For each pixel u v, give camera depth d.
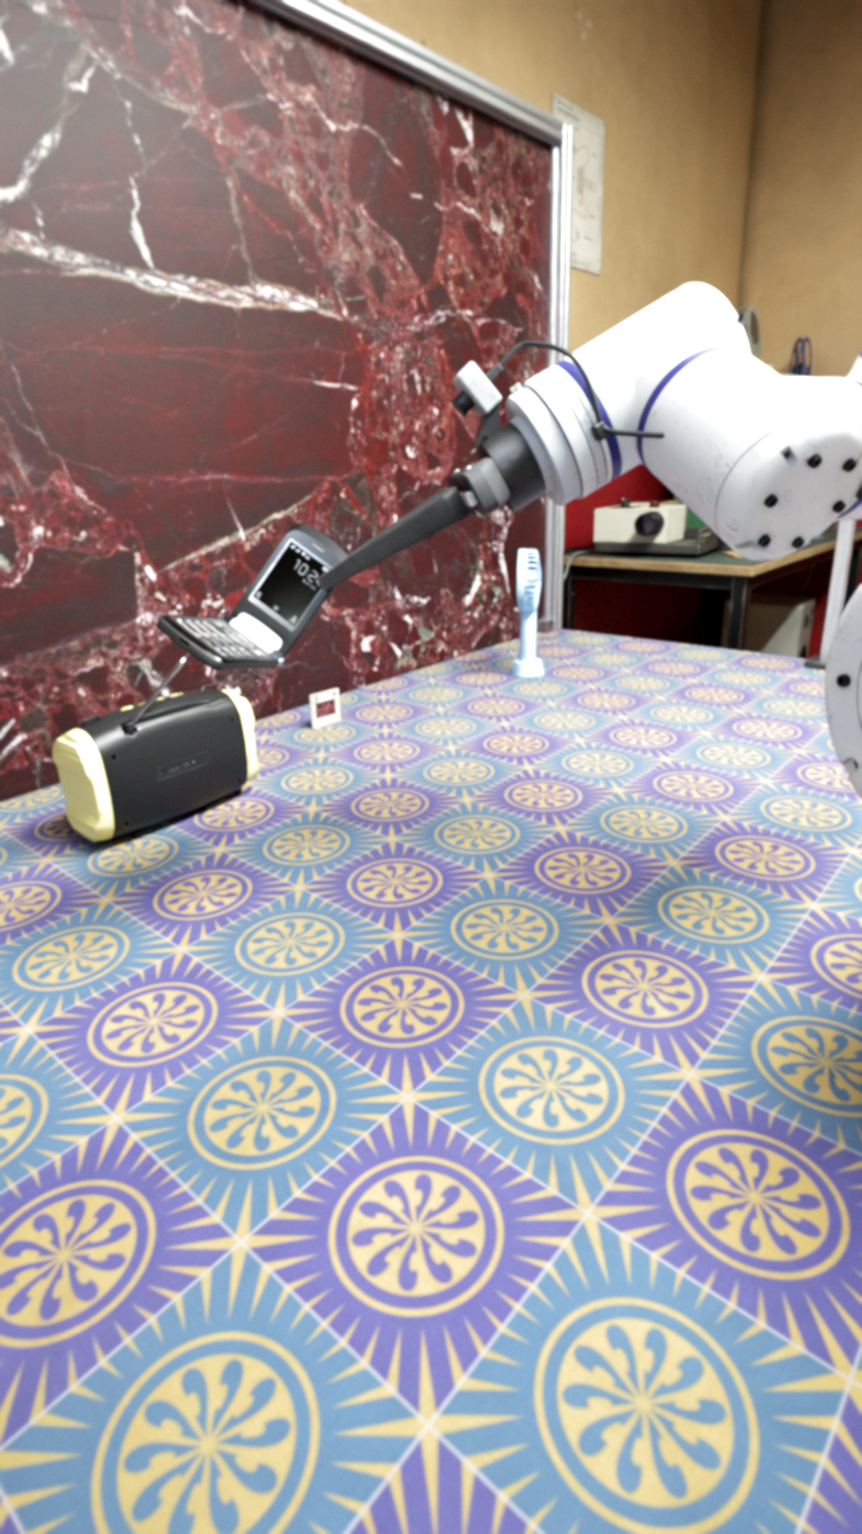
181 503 1.001
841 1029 0.497
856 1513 0.266
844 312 2.179
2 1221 0.389
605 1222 0.378
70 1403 0.309
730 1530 0.264
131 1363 0.323
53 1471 0.287
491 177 1.296
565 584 1.870
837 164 2.086
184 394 0.972
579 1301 0.342
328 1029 0.518
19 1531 0.270
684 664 1.388
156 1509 0.276
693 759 0.952
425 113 1.162
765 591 2.552
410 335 1.236
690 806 0.825
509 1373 0.315
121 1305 0.347
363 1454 0.290
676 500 2.090
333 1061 0.489
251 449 1.062
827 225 2.143
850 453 0.482
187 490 1.004
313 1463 0.288
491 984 0.556
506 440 0.593
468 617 1.504
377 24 1.030
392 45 1.064
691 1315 0.334
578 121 1.589
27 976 0.585
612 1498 0.274
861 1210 0.377
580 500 1.906
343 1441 0.294
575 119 1.580
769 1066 0.470
